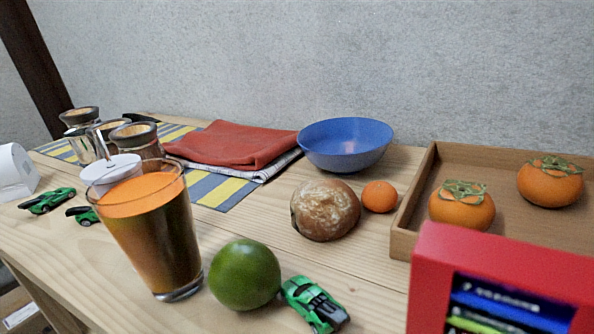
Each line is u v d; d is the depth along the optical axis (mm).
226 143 692
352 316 317
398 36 563
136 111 1119
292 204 434
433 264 174
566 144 508
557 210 411
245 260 306
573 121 490
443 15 514
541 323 160
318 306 303
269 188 551
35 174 671
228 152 656
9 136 1262
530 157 482
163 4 818
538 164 411
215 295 311
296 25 654
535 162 417
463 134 583
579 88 468
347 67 639
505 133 547
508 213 416
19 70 1249
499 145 560
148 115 1039
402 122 633
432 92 577
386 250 392
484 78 525
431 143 537
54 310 920
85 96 1262
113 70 1075
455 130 587
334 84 672
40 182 673
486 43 501
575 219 392
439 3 509
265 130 736
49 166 747
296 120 769
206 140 718
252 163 580
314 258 393
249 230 455
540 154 473
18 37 1230
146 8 857
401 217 376
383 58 595
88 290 385
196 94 913
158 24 861
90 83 1194
